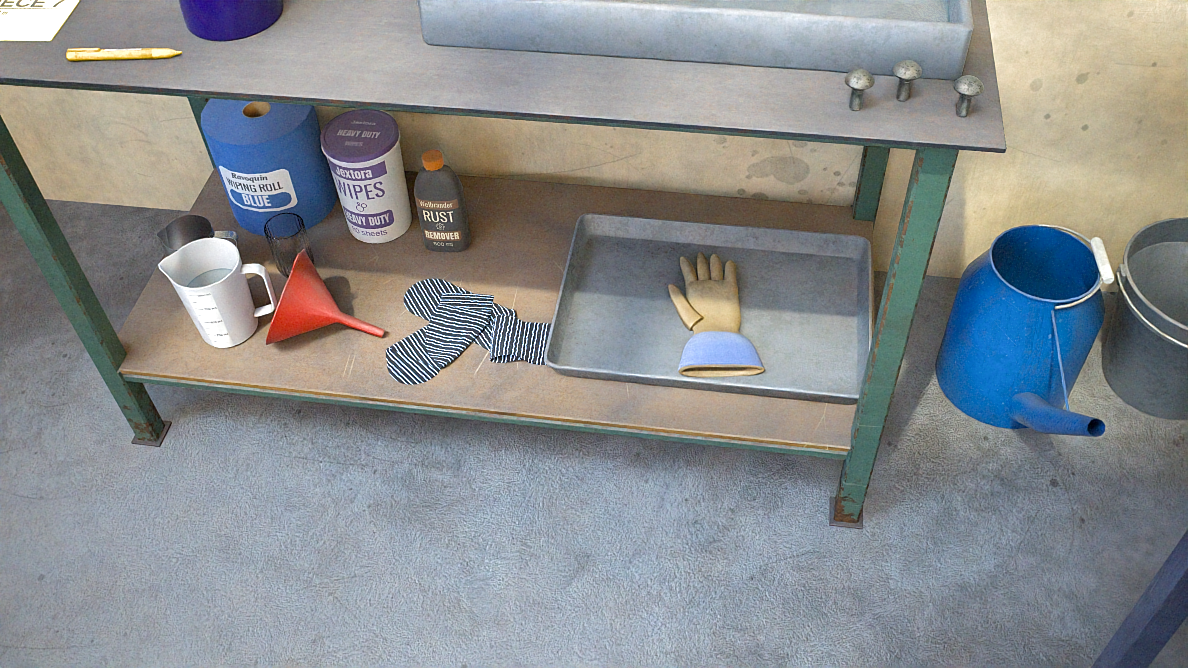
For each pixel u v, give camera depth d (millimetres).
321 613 1704
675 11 1221
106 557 1780
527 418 1706
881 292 2113
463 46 1301
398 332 1815
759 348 1763
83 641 1683
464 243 1917
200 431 1943
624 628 1673
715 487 1835
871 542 1757
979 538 1755
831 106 1209
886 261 2129
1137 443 1865
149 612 1713
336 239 1966
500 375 1748
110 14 1379
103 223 2312
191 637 1683
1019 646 1632
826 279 1859
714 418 1680
